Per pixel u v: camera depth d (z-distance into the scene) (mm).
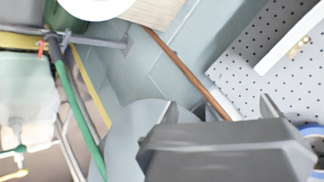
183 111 421
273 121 92
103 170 272
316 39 286
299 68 310
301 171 82
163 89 589
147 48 624
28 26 943
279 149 76
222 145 88
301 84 310
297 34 238
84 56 969
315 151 298
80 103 914
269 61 272
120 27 723
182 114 408
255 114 379
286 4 313
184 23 518
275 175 65
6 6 797
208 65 476
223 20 434
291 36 244
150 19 476
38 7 899
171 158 92
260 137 85
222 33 440
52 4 638
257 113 376
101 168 274
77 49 1035
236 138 89
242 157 80
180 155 93
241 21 403
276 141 78
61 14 656
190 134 103
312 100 298
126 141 255
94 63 890
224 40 439
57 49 404
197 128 106
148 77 631
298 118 317
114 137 247
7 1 785
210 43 466
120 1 261
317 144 295
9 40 719
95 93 897
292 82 321
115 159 221
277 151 75
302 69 307
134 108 322
